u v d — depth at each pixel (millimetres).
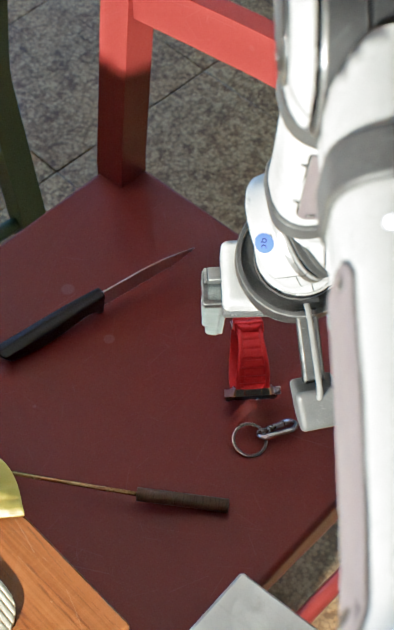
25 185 1589
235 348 1183
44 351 1218
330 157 371
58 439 1159
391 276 347
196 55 2101
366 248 354
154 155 1978
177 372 1192
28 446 1157
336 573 1328
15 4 2212
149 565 1080
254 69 1120
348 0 371
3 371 1208
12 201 1612
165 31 1167
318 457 1127
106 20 1204
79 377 1197
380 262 350
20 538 776
